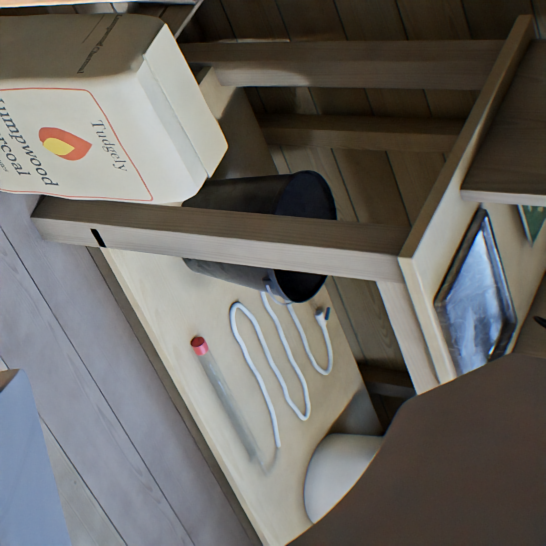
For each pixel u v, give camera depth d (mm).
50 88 1740
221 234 1894
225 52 2281
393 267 1716
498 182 1710
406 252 1648
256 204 2112
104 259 2327
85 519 2347
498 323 1888
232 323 2394
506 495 102
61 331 2248
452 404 126
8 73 1798
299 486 2672
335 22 2227
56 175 1915
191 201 2226
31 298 2179
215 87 2297
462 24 2070
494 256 1833
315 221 1822
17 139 1889
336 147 2393
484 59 1931
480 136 1783
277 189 2103
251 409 2488
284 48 2205
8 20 1909
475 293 1804
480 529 97
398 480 107
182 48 2358
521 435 115
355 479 2594
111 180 1843
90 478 2349
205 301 2328
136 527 2477
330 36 2258
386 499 104
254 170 2423
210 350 2355
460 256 1735
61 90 1731
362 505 104
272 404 2551
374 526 100
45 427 2236
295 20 2278
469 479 106
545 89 1811
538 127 1757
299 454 2659
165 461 2535
